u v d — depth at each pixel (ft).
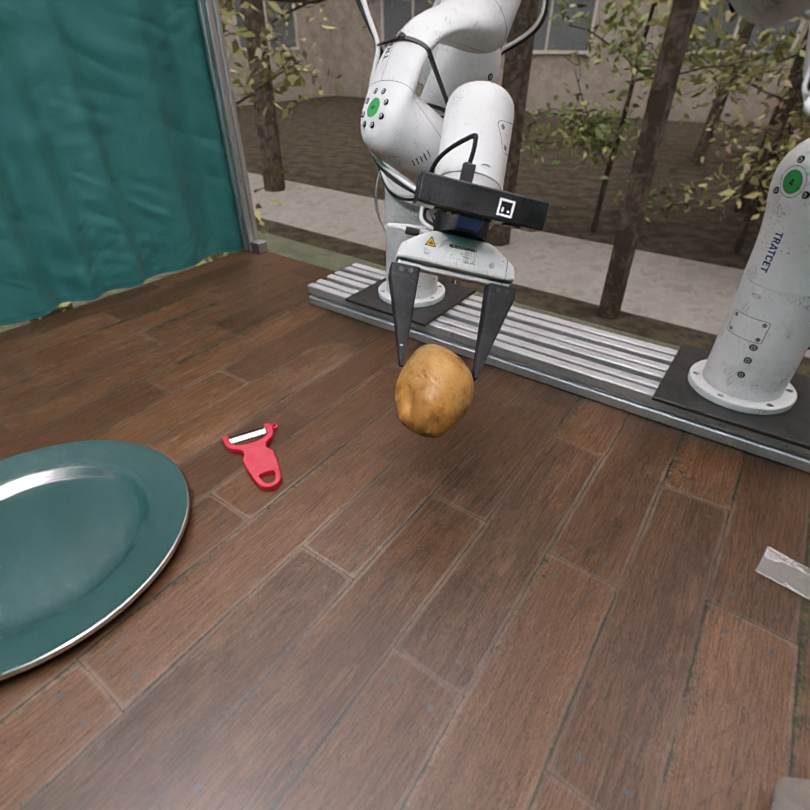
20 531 1.824
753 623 1.563
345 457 2.161
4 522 1.859
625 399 2.418
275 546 1.785
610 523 1.873
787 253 1.871
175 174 3.591
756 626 1.555
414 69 1.736
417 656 1.471
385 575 1.689
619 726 1.330
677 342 8.711
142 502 1.917
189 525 1.862
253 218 4.102
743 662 1.467
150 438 2.262
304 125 29.145
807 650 1.499
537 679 1.422
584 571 1.705
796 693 1.403
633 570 1.710
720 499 1.973
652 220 14.394
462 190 1.529
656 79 7.350
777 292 1.941
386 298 3.040
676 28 6.947
